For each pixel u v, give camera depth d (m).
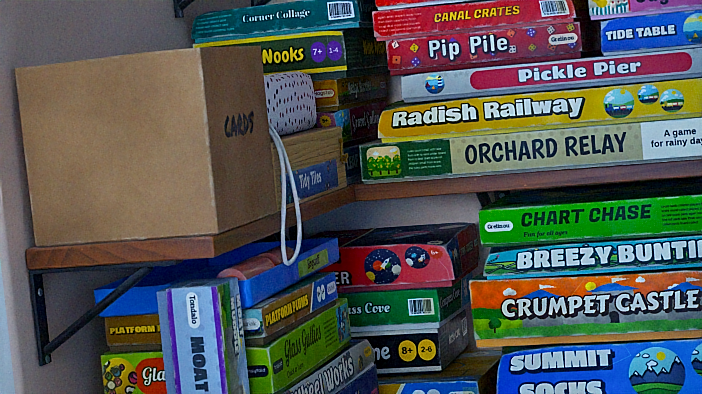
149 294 1.870
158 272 2.069
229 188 1.802
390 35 2.238
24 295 1.806
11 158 1.800
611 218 2.184
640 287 2.182
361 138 2.372
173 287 1.785
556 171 2.203
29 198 1.833
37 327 1.817
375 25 2.243
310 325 2.000
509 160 2.205
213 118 1.771
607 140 2.170
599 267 2.191
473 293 2.243
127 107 1.772
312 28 2.257
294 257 1.976
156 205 1.775
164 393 1.881
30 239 1.828
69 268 1.801
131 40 2.129
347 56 2.252
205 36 2.290
